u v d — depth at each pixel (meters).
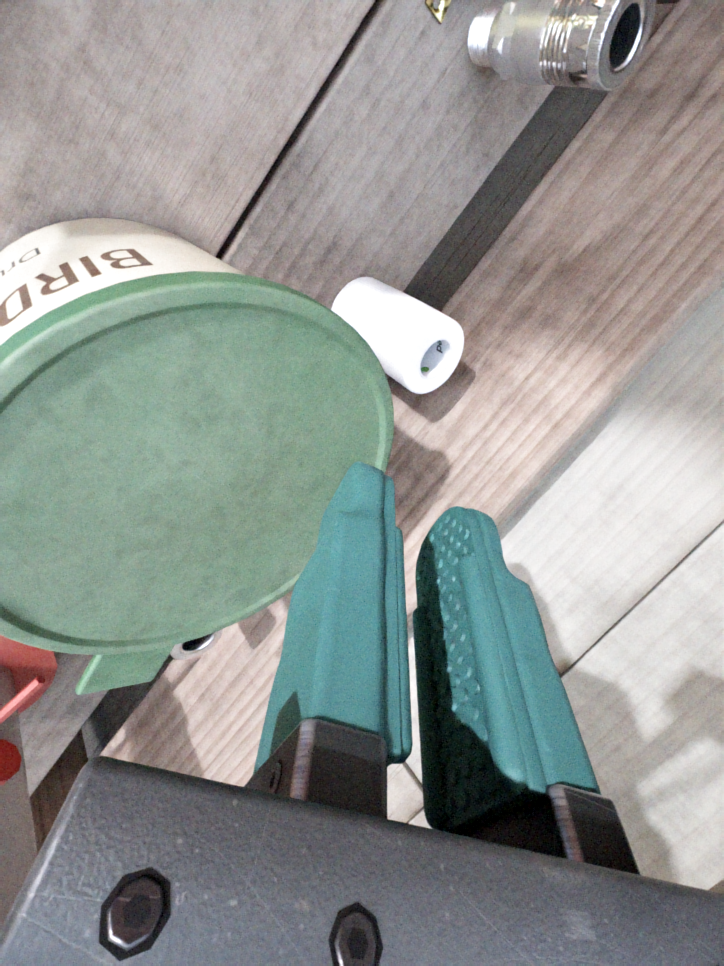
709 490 0.266
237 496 0.157
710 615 0.247
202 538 0.160
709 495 0.266
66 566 0.133
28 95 0.149
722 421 0.269
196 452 0.135
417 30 0.204
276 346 0.128
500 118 0.256
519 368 0.274
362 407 0.166
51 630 0.145
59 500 0.119
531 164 0.388
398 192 0.248
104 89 0.158
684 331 0.287
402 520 0.296
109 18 0.149
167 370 0.114
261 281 0.116
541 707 0.075
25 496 0.113
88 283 0.116
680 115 0.255
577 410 0.248
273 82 0.185
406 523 0.294
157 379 0.114
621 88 0.280
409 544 0.289
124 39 0.153
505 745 0.069
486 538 0.109
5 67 0.142
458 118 0.241
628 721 0.257
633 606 0.272
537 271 0.283
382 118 0.219
